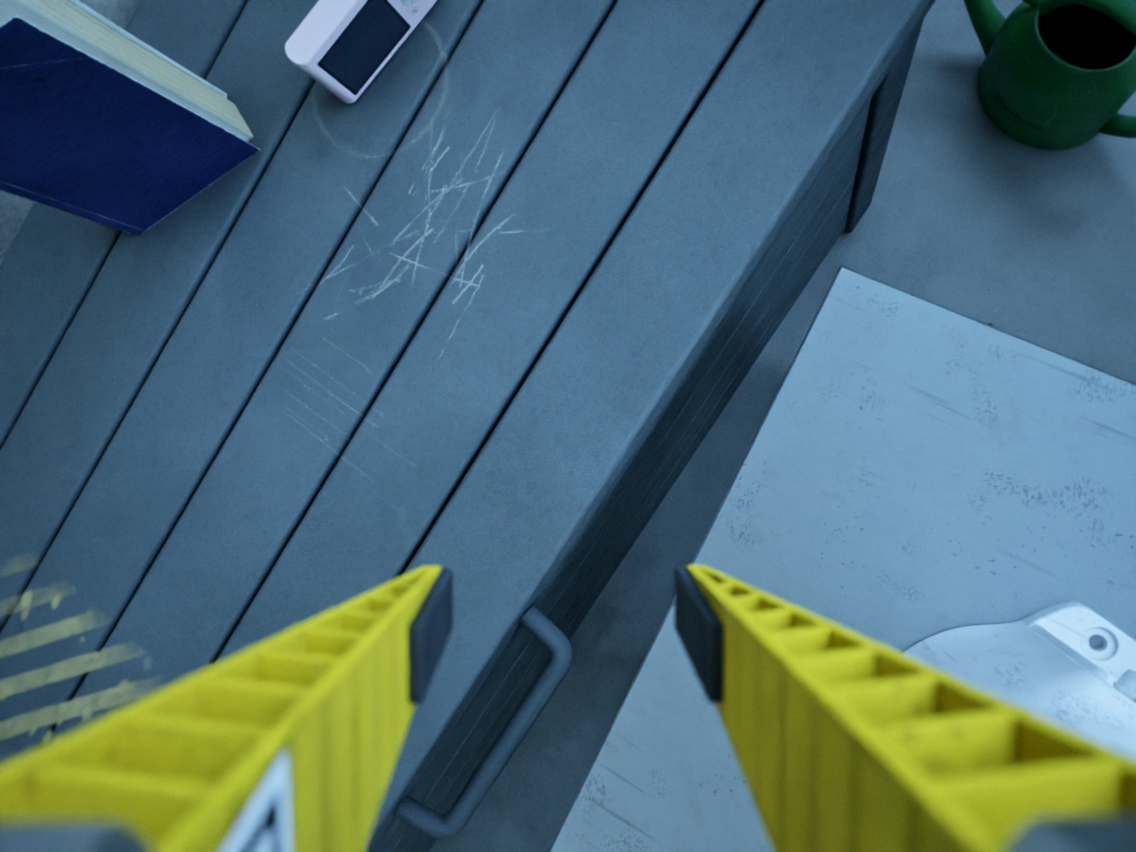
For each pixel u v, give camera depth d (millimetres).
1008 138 922
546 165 495
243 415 546
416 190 518
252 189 555
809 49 456
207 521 550
